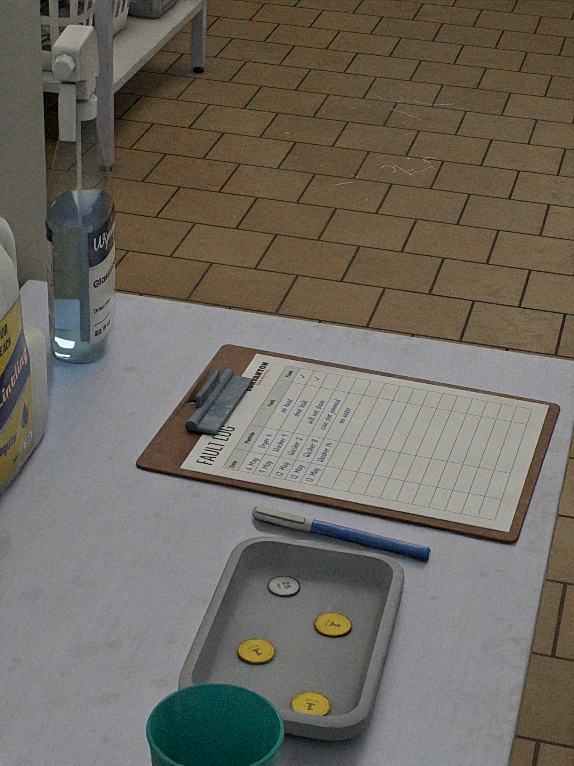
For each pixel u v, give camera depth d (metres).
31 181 1.652
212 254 3.867
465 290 3.754
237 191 4.201
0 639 1.169
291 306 3.649
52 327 1.507
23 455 1.345
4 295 1.258
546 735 2.454
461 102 4.847
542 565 1.274
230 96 4.813
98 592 1.221
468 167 4.406
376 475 1.369
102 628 1.185
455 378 1.527
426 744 1.092
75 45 1.378
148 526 1.298
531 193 4.267
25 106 1.606
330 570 1.240
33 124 1.634
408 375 1.529
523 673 1.161
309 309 3.640
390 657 1.169
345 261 3.863
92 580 1.234
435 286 3.766
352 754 1.081
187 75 4.957
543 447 1.421
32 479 1.350
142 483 1.352
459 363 1.553
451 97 4.882
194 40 4.934
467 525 1.312
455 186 4.288
